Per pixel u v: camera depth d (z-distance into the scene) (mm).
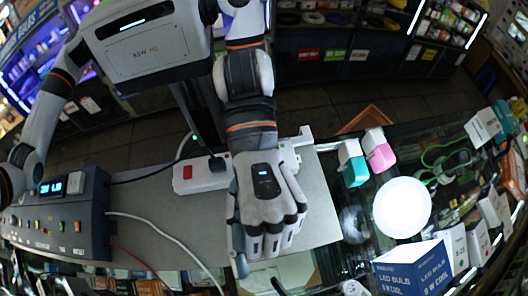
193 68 442
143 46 339
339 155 382
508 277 609
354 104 1692
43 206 228
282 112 1623
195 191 326
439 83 1978
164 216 310
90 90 1090
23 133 181
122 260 260
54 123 259
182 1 288
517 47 1167
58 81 250
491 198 283
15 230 169
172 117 1588
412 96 1801
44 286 164
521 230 937
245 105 212
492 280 779
